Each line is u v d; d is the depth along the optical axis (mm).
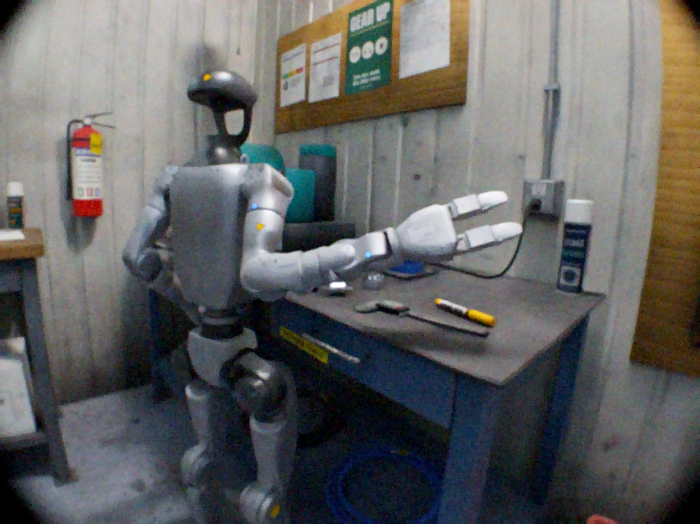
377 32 1399
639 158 837
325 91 1650
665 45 743
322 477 1078
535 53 995
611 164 885
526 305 773
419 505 979
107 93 1619
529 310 736
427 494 1021
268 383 730
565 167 972
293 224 1197
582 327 880
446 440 1333
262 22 2027
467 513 511
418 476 1097
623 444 892
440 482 1032
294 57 1803
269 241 607
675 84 742
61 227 1562
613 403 912
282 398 759
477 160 1168
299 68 1779
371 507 968
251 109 734
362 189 1543
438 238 521
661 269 805
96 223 1668
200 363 762
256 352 1858
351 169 1583
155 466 1328
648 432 853
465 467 507
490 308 741
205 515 910
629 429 881
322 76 1657
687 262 763
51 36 1392
